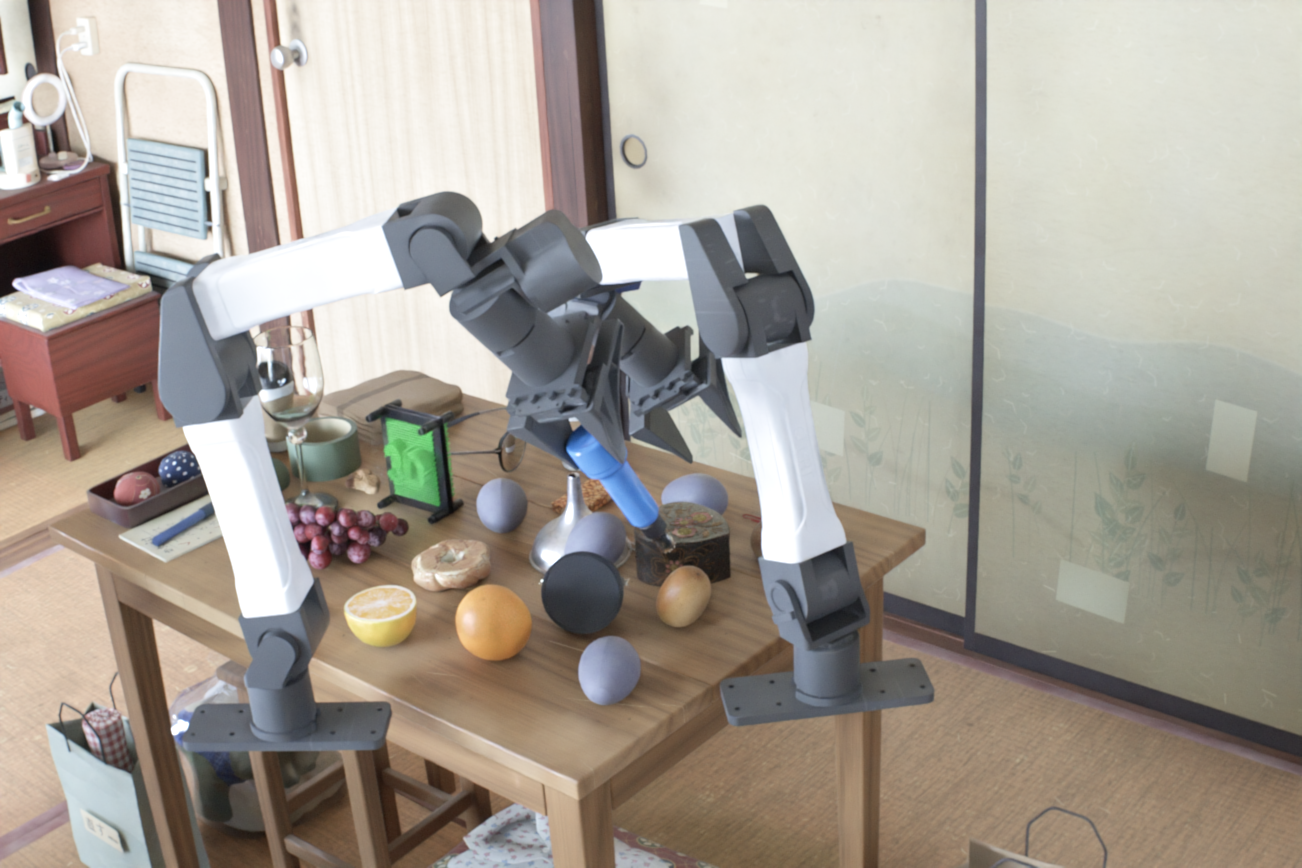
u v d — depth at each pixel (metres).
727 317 1.512
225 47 3.752
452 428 2.271
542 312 1.431
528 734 1.599
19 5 4.328
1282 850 2.411
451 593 1.858
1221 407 2.514
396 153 3.520
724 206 3.059
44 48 4.269
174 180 3.998
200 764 2.570
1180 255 2.472
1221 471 2.552
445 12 3.281
